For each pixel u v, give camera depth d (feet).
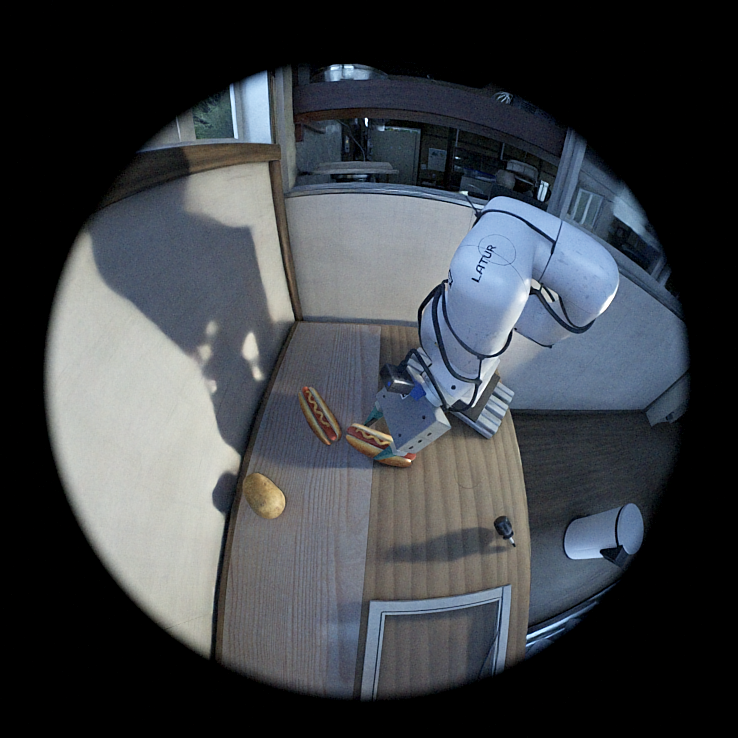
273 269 1.843
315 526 1.261
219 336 1.235
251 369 1.702
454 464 1.542
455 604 0.881
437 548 1.173
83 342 0.345
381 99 0.987
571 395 3.635
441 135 9.377
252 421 1.751
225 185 0.876
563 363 2.957
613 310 1.938
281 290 2.104
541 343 1.054
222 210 0.949
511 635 0.654
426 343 1.190
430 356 1.286
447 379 1.179
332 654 0.677
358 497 1.398
